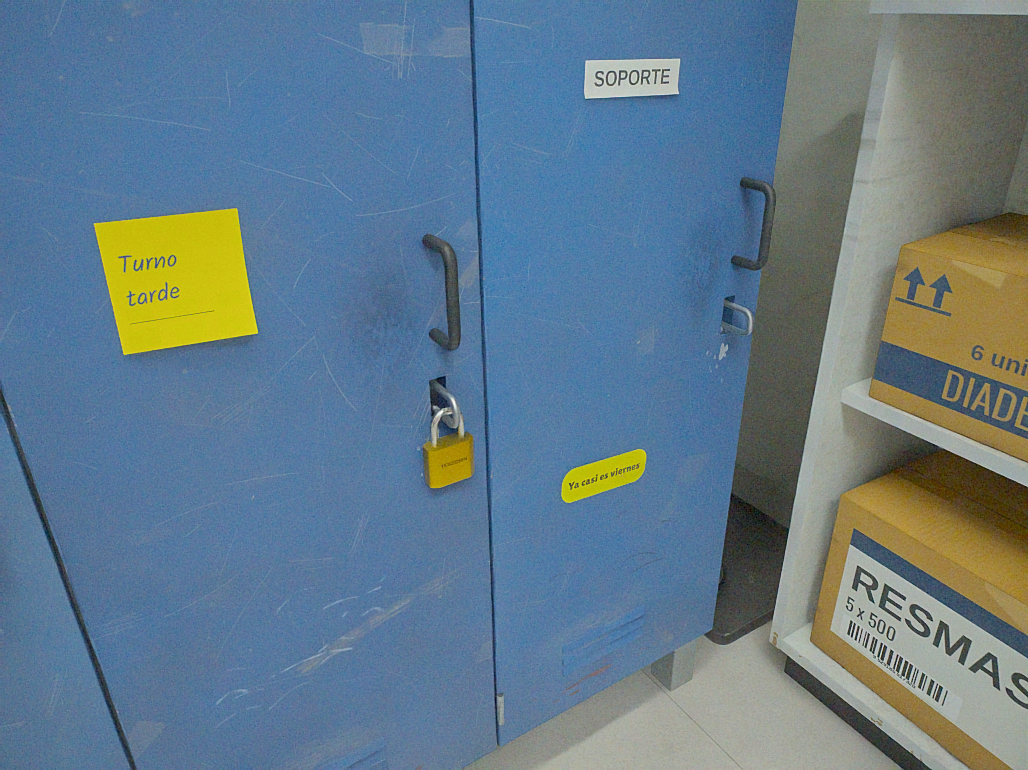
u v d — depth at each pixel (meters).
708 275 0.697
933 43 0.676
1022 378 0.659
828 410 0.813
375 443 0.571
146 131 0.414
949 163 0.759
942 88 0.707
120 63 0.397
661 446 0.753
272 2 0.424
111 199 0.418
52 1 0.372
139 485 0.487
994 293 0.659
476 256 0.556
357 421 0.555
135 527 0.496
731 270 0.711
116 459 0.473
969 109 0.743
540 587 0.736
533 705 0.802
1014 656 0.719
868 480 0.921
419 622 0.666
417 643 0.675
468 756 0.775
